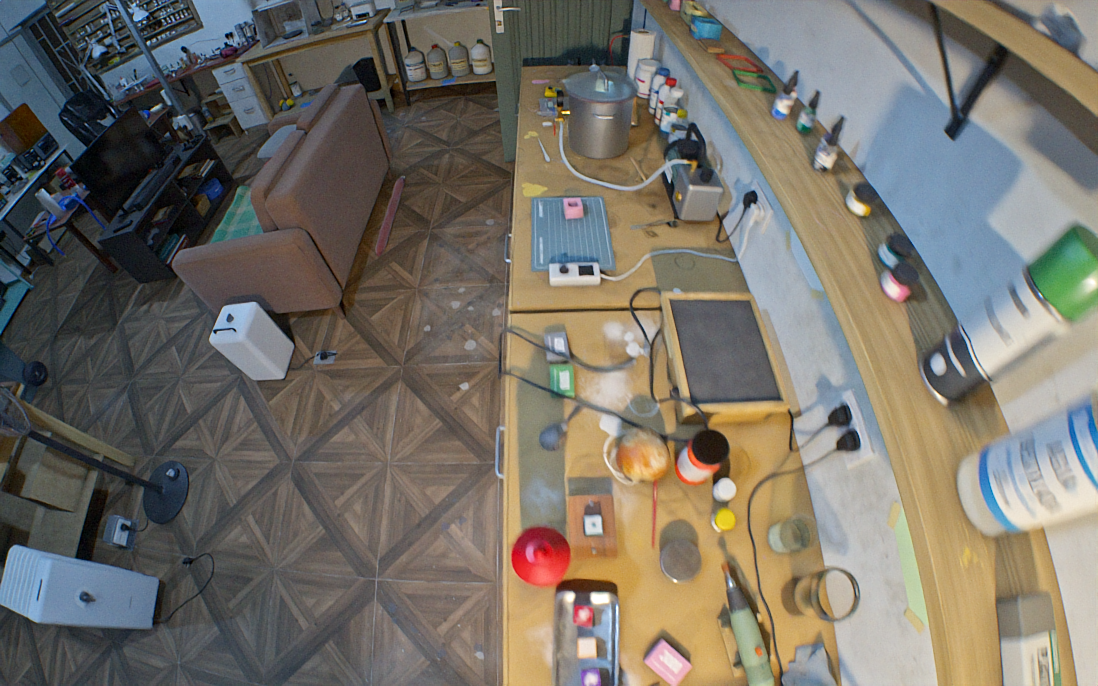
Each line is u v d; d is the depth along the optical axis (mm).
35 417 1091
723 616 631
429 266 2182
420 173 2625
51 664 1105
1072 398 242
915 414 327
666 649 597
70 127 2113
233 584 1398
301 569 1445
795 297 771
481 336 1952
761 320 789
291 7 2407
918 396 336
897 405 332
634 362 859
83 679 1106
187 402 1809
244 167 2898
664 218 1090
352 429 1734
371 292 2108
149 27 2226
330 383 1846
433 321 2001
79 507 1303
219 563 1436
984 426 317
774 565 666
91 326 2120
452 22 2890
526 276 988
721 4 859
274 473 1635
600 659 605
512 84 2143
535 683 590
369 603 1395
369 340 1957
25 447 1198
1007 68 244
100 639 1211
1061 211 232
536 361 874
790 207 472
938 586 253
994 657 217
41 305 2298
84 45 2097
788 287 794
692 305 817
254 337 1597
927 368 337
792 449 751
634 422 799
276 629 1326
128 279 2321
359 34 2494
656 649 598
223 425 1745
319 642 1315
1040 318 212
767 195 834
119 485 1579
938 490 291
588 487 747
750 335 781
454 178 2575
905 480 304
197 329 2042
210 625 1309
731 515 679
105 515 1499
